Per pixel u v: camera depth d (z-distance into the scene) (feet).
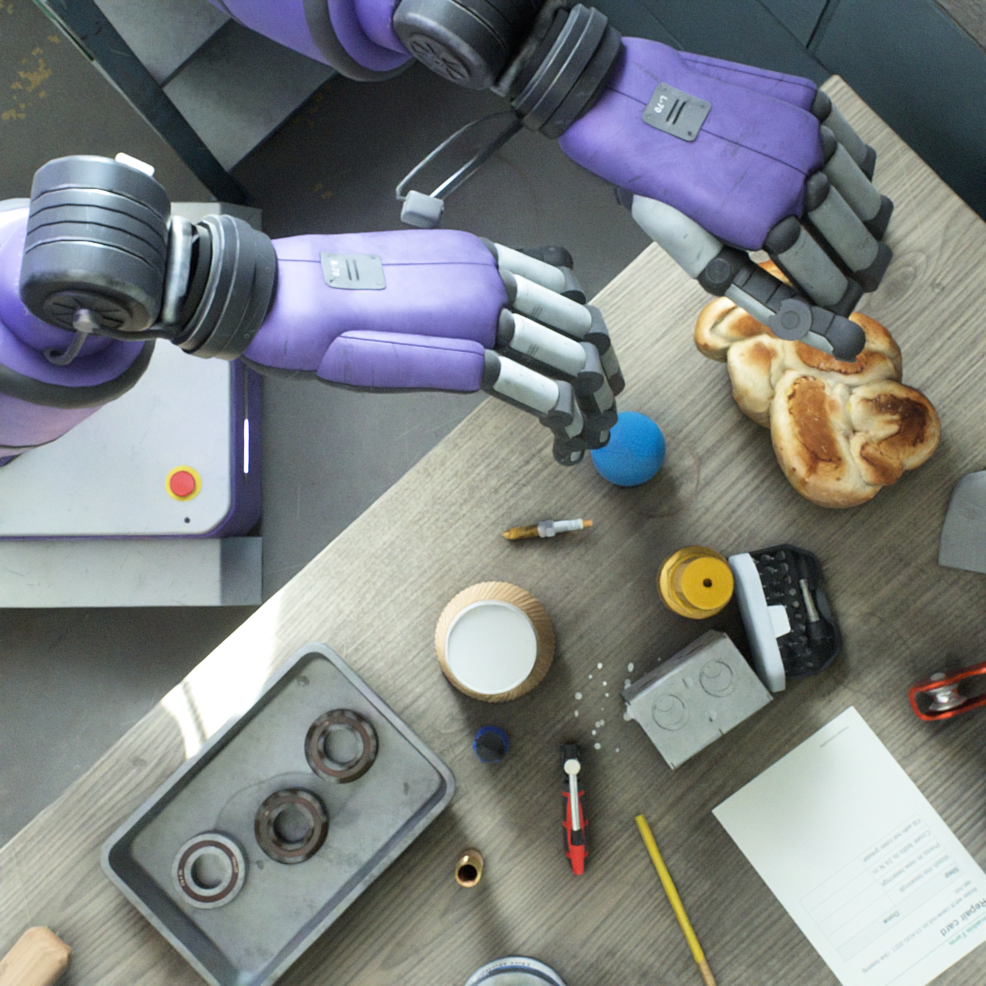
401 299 3.075
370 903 4.071
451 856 4.069
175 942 3.955
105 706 7.095
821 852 4.030
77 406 3.104
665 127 3.287
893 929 4.012
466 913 4.059
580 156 3.352
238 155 6.753
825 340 3.307
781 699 4.058
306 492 7.116
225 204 6.653
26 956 3.936
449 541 4.119
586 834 3.992
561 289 3.414
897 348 3.934
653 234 3.373
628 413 3.975
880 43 4.217
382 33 3.374
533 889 4.056
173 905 4.075
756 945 4.025
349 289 3.064
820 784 4.040
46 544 6.580
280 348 2.989
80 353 3.058
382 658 4.107
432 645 4.104
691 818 4.050
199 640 7.095
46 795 7.082
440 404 7.115
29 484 6.239
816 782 4.041
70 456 6.239
